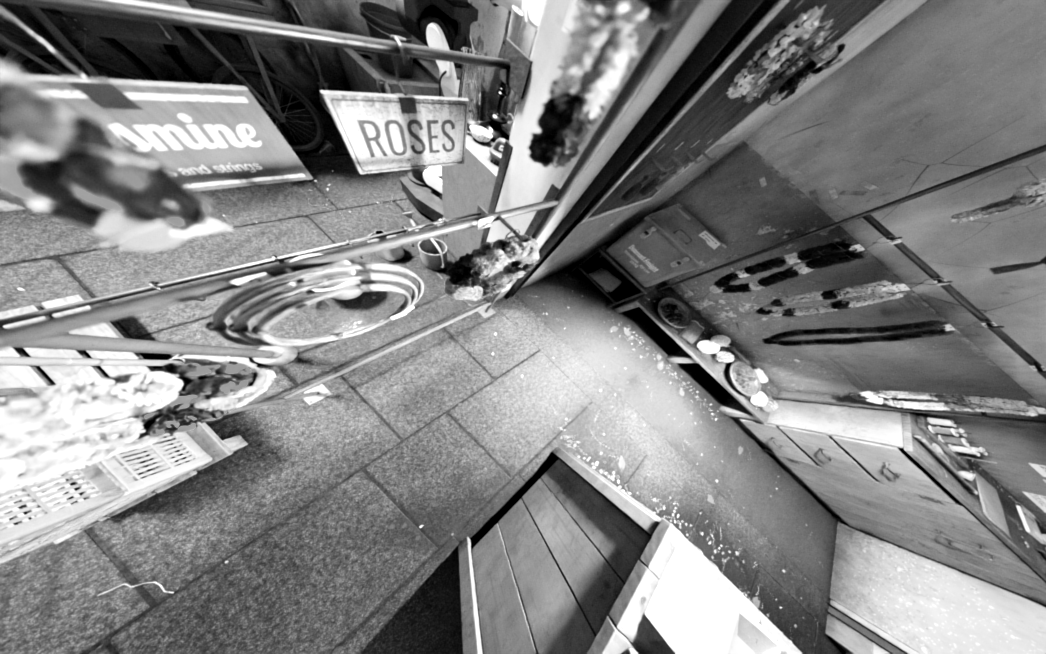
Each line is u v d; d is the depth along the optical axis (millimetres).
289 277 248
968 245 839
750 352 1708
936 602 1291
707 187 1231
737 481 1596
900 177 839
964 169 754
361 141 403
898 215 895
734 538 1419
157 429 348
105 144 93
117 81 236
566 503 902
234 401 395
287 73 1423
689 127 558
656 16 156
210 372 302
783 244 1069
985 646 1132
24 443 203
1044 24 573
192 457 746
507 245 440
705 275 1551
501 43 1438
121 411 239
